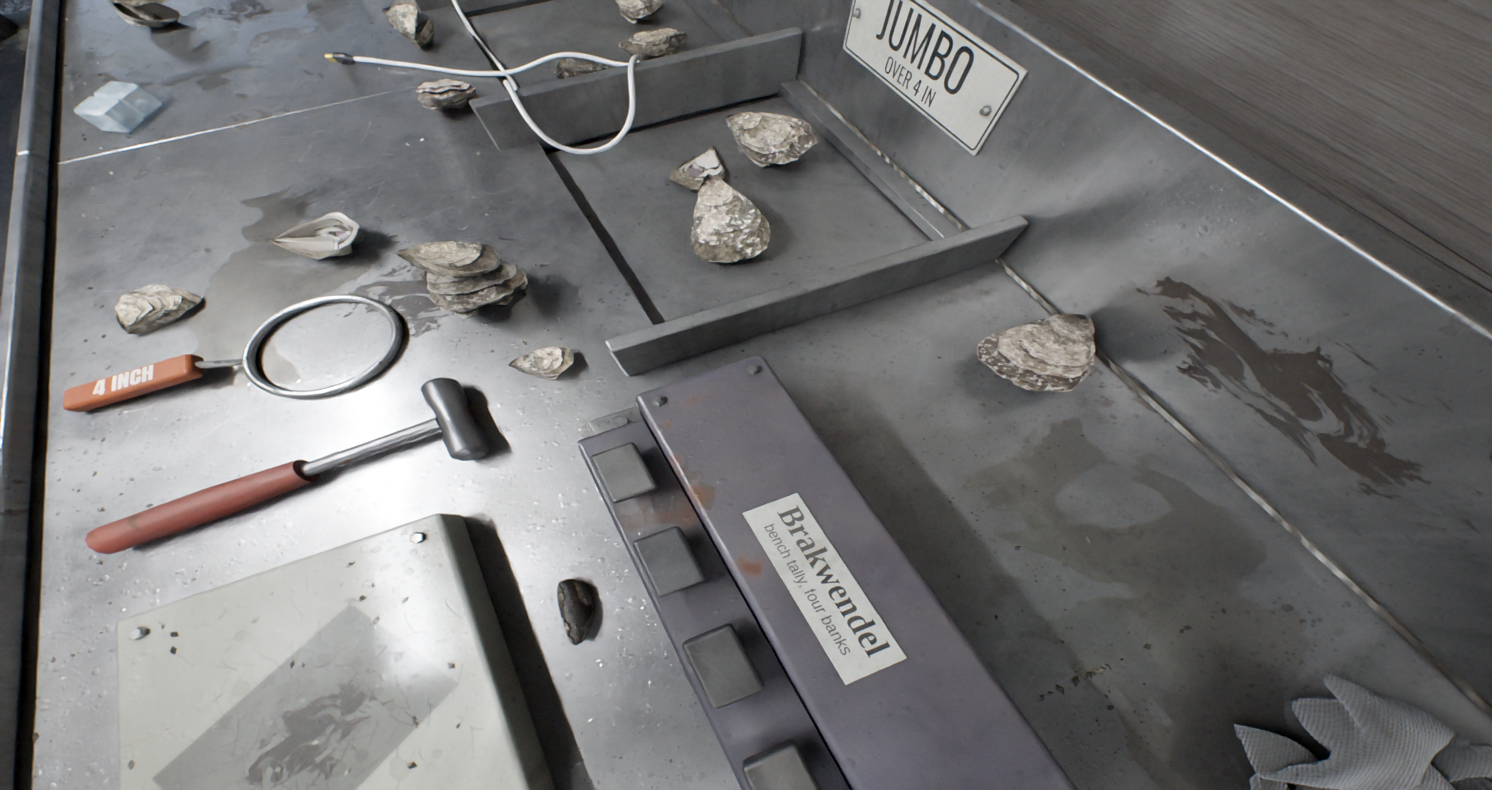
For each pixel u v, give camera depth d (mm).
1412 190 236
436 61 562
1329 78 241
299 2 624
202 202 465
